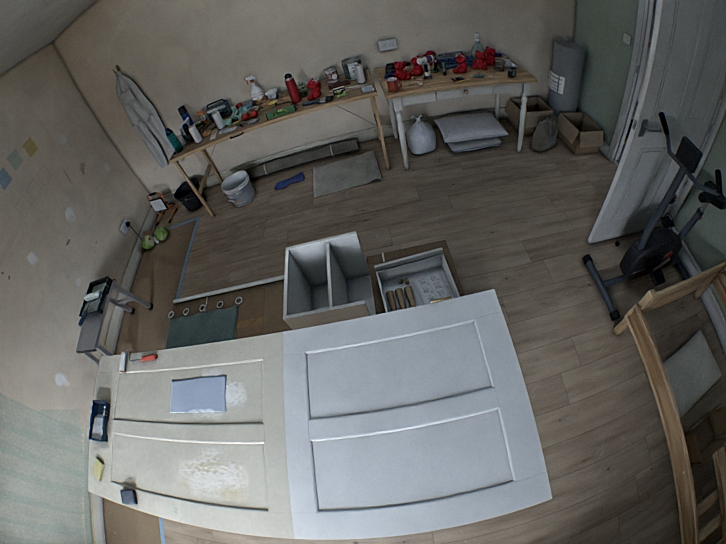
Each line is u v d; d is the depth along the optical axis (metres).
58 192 1.725
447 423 0.908
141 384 1.160
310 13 1.971
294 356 1.126
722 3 0.425
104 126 2.260
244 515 0.805
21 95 1.123
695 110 1.002
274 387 1.069
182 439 0.988
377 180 2.674
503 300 1.863
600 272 1.813
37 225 1.489
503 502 0.722
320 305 1.775
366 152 2.893
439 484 0.803
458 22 2.130
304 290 1.694
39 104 1.358
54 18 0.875
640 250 1.413
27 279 1.354
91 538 1.064
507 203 2.286
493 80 2.006
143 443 0.992
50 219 1.635
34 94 1.269
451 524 0.716
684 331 1.413
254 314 1.834
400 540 1.208
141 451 0.971
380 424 0.940
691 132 1.131
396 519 0.755
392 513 0.768
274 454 0.927
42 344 1.401
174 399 1.095
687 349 1.270
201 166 2.982
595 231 1.832
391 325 1.130
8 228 1.183
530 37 2.211
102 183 2.302
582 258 1.869
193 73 2.167
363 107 2.772
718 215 1.214
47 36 1.062
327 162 2.967
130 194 2.736
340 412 0.989
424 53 2.372
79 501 1.170
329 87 2.296
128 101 2.084
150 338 2.186
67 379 1.564
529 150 2.599
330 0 1.902
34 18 0.628
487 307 1.097
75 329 1.785
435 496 0.783
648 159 1.327
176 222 2.976
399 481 0.830
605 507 1.034
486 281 1.959
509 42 2.272
